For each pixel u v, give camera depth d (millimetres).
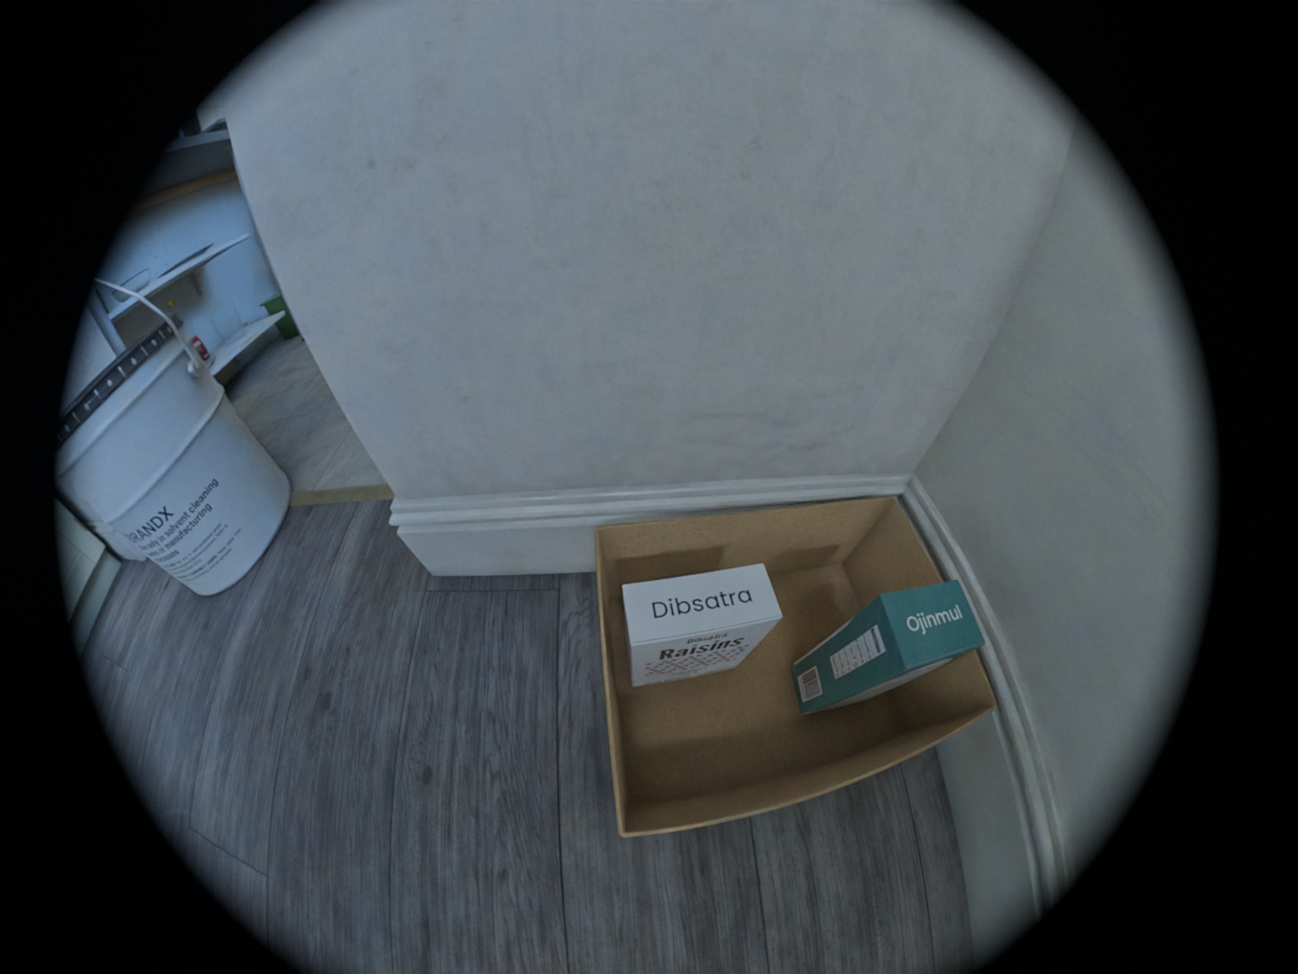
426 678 365
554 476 353
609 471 354
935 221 174
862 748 309
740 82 123
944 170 144
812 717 339
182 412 281
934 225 176
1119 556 132
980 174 138
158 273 496
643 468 355
